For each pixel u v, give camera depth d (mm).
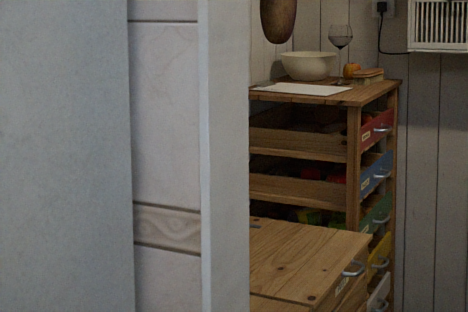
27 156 778
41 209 803
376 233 2912
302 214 2511
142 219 1007
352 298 2105
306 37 2956
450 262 2782
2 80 738
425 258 2827
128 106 949
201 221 949
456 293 2785
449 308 2806
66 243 846
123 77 936
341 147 2313
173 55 948
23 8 761
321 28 2921
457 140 2714
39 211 800
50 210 817
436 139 2751
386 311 2787
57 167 824
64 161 835
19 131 765
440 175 2761
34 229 794
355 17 2847
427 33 2518
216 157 950
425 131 2768
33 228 792
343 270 1946
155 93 969
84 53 859
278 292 1814
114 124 922
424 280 2840
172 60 950
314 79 2692
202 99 926
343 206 2313
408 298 2880
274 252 2093
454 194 2744
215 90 938
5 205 751
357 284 2148
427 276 2832
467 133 2694
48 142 808
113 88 917
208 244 948
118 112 929
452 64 2690
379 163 2541
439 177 2763
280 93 2405
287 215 2559
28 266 788
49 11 799
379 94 2414
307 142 2368
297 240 2186
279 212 2744
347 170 2271
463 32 2492
